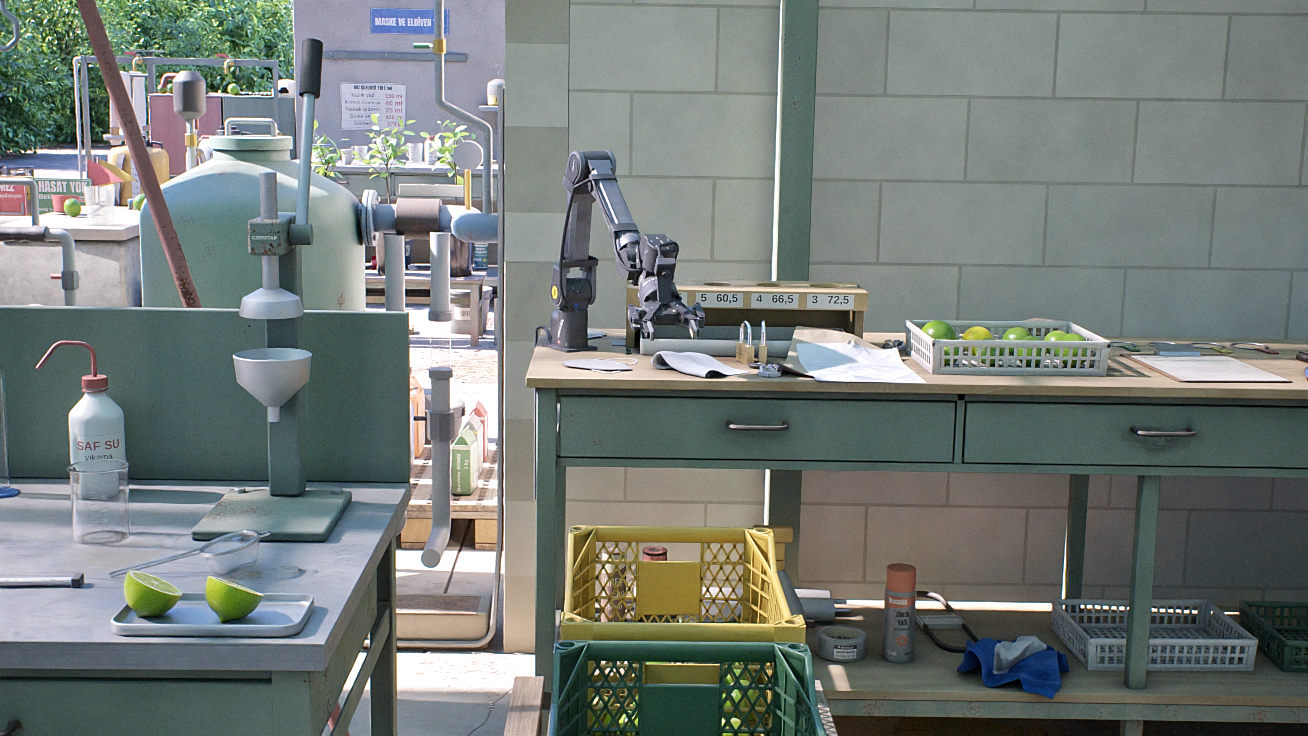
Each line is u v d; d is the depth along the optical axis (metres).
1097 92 3.897
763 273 3.965
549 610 3.287
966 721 3.671
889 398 3.226
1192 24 3.872
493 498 5.065
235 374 2.354
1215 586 4.121
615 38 3.860
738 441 3.234
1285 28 3.876
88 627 1.756
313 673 1.769
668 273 3.030
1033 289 3.980
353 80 10.551
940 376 3.266
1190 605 3.729
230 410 2.363
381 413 2.367
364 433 2.372
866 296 3.479
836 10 3.855
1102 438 3.241
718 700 2.339
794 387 3.191
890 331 3.994
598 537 2.913
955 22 3.864
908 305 3.984
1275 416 3.238
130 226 6.606
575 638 2.402
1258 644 3.624
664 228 3.942
